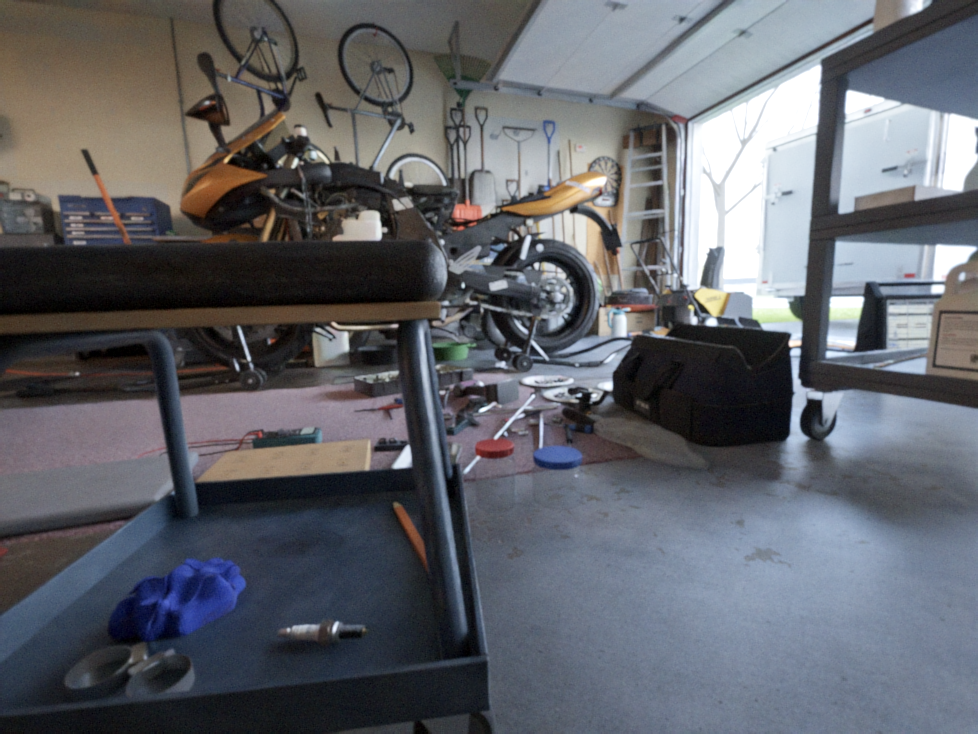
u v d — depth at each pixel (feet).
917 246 11.697
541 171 15.227
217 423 4.397
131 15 11.312
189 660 1.040
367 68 13.201
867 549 1.966
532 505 2.504
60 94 11.105
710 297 12.518
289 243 0.929
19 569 1.974
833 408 3.398
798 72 11.395
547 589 1.771
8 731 0.815
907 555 1.908
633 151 16.269
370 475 2.017
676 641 1.480
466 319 12.611
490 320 10.345
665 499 2.529
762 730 1.160
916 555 1.906
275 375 7.299
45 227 10.659
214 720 0.867
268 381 6.901
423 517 1.020
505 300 7.281
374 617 1.222
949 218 2.554
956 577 1.746
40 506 2.368
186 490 1.789
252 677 1.027
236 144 5.860
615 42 10.614
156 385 1.622
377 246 0.944
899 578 1.757
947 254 11.725
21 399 5.969
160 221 11.084
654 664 1.389
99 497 2.472
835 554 1.939
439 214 6.431
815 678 1.312
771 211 15.321
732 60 11.264
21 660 1.081
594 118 15.623
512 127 14.705
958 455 3.038
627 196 15.938
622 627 1.552
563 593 1.744
